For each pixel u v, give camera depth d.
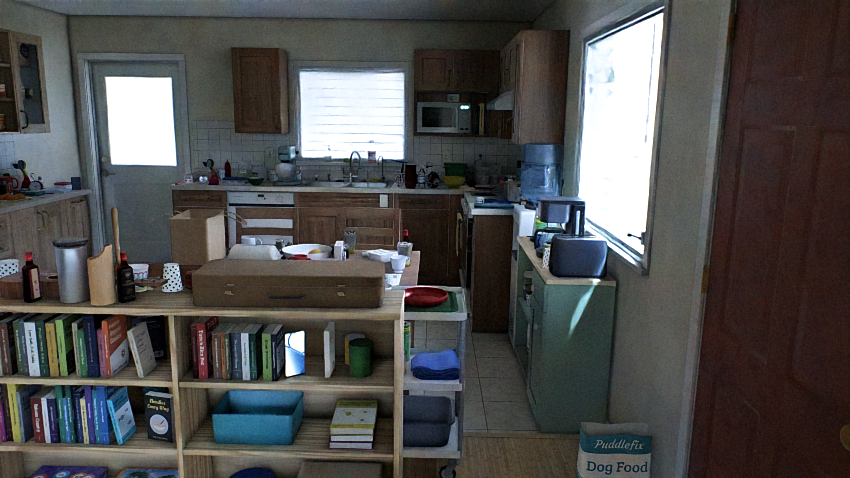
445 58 5.669
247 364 2.254
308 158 6.257
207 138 6.215
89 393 2.283
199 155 6.248
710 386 2.045
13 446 2.302
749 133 1.833
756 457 1.751
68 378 2.258
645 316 2.672
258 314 2.180
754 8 1.808
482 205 4.540
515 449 3.055
